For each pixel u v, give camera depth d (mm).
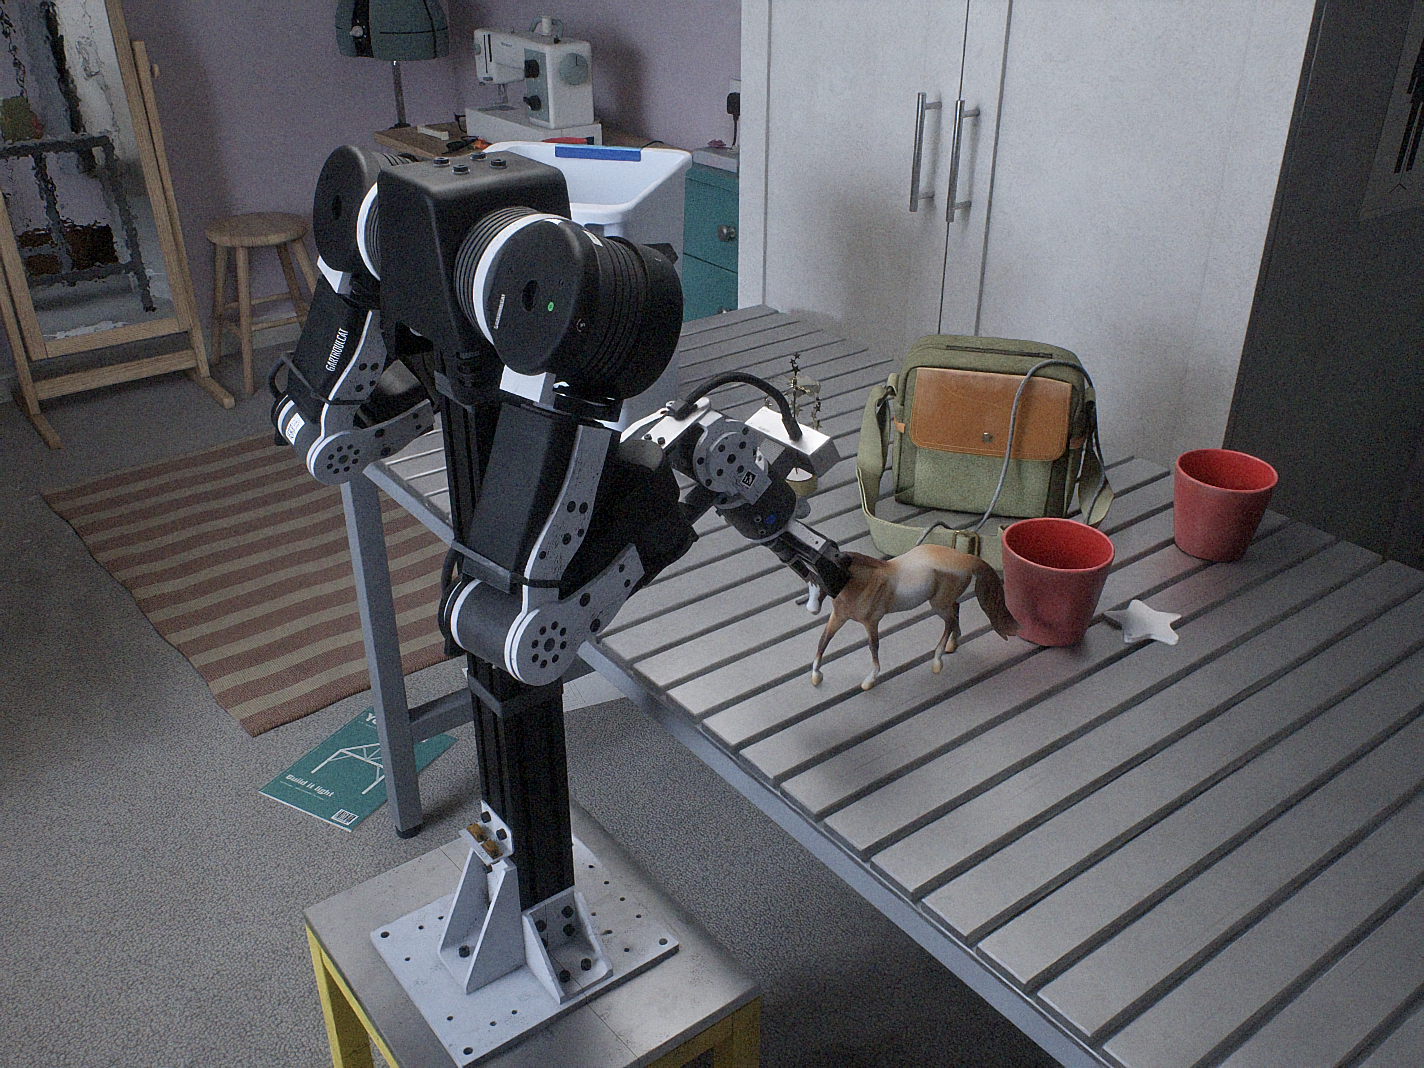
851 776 1080
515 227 856
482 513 851
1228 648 1266
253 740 2336
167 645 2611
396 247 936
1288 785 1072
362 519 1823
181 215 3855
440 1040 1178
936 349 1467
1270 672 1218
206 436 3526
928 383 1441
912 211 1888
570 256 791
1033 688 1194
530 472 829
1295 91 1430
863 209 2042
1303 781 1076
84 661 2559
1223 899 956
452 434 1028
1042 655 1242
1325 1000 873
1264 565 1398
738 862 2061
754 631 1278
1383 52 1507
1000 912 944
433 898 1338
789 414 1000
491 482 850
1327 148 1512
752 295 2322
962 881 972
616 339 813
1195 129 1547
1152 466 1620
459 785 2226
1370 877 977
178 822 2140
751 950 1897
